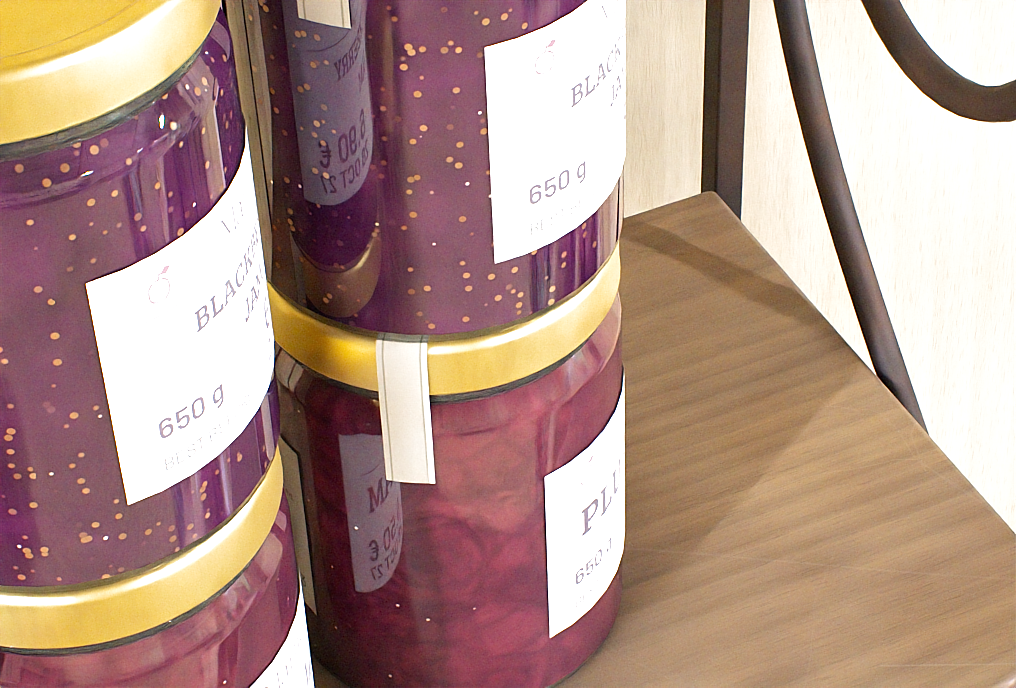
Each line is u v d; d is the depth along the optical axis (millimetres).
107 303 429
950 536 640
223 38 440
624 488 606
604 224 529
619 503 595
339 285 517
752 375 689
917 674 606
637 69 768
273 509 502
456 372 527
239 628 500
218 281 448
